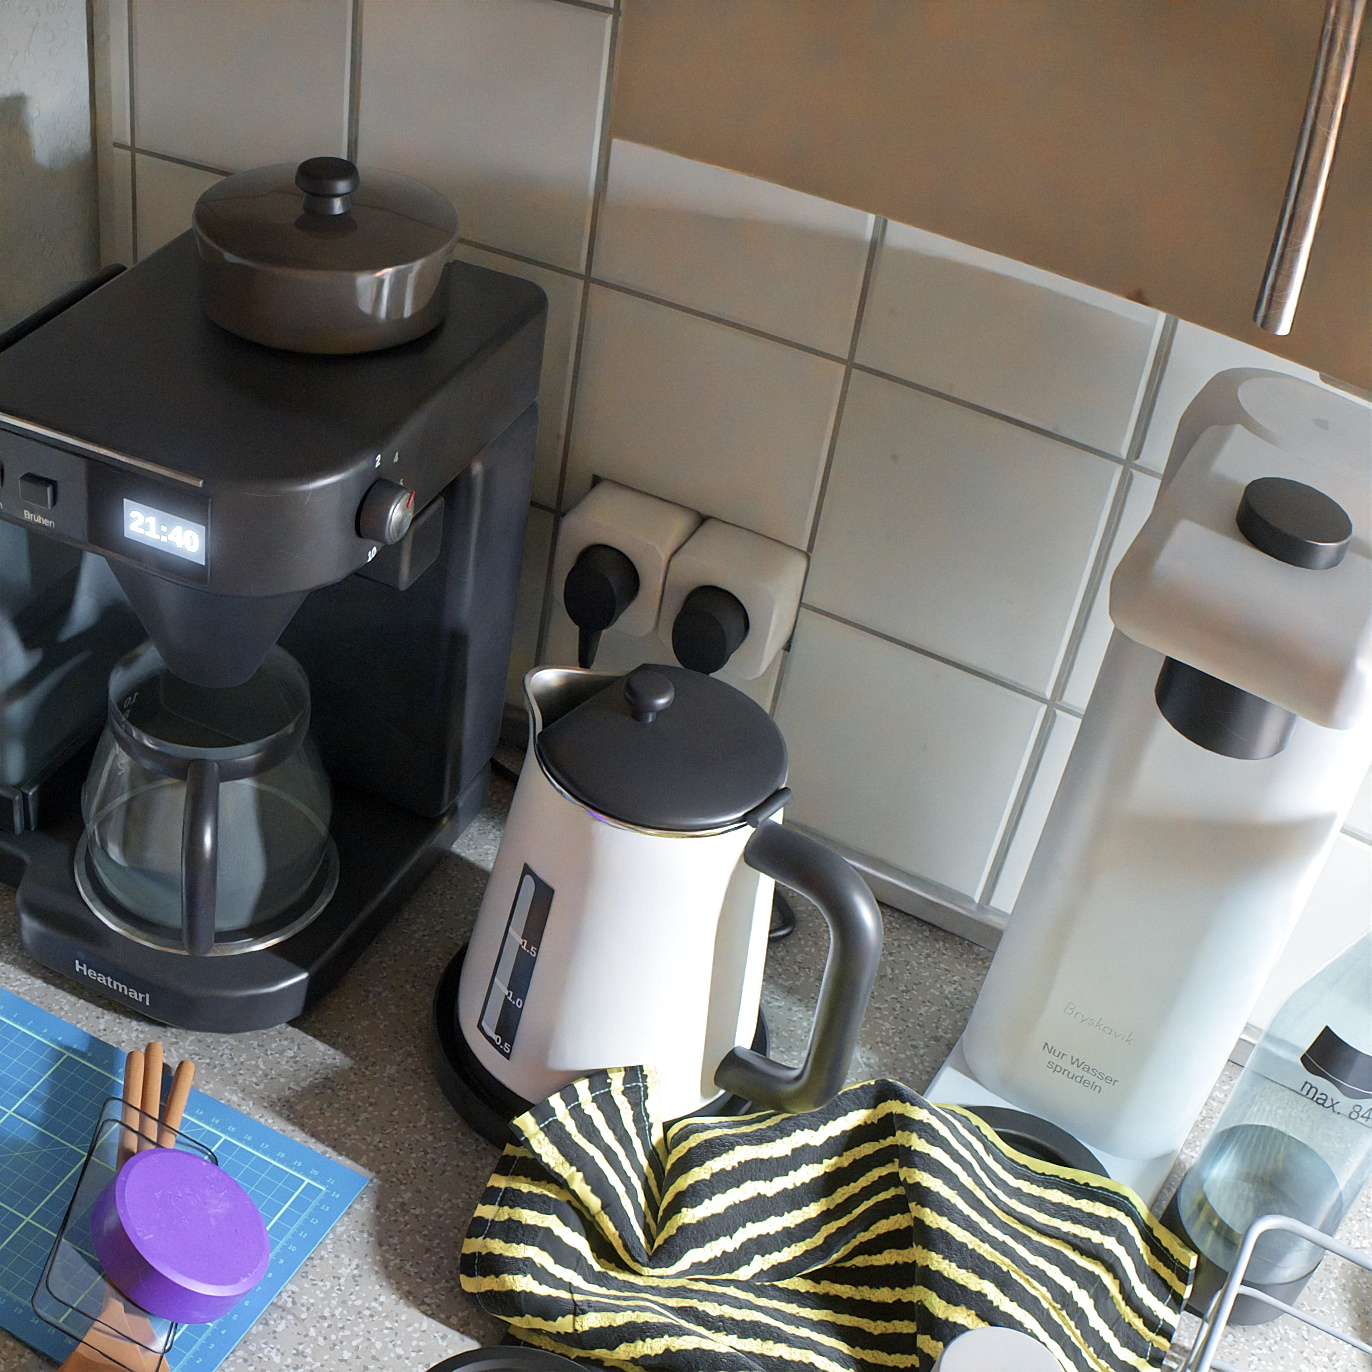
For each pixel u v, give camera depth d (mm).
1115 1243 901
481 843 1179
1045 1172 944
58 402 891
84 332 940
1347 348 508
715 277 980
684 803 869
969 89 543
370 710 1102
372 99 1045
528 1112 937
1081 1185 931
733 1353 861
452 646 1042
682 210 969
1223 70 487
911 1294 910
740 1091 960
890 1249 922
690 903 891
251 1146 1015
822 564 1038
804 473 1013
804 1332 905
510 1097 1000
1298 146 451
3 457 901
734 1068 961
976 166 556
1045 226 553
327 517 855
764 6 569
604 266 1017
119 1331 897
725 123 602
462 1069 1028
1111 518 911
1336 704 629
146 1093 1020
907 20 543
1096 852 872
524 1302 903
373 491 861
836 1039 893
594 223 1006
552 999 948
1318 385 800
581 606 1079
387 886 1097
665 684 896
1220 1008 874
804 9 562
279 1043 1070
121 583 969
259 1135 1020
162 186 1171
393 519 859
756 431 1017
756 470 1031
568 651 1185
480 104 1006
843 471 997
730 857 881
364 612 1062
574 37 948
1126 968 892
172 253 1000
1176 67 496
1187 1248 895
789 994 1080
